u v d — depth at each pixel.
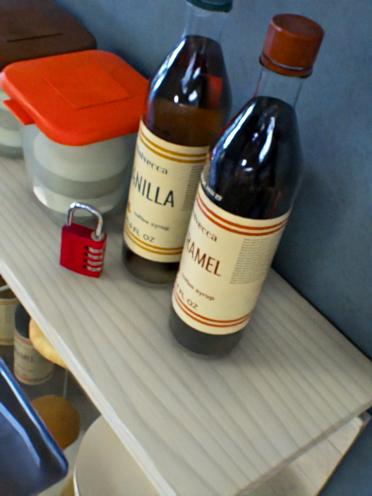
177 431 0.506
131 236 0.582
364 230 0.560
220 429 0.515
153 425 0.506
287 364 0.576
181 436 0.504
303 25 0.391
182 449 0.496
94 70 0.619
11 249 0.617
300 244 0.628
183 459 0.490
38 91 0.577
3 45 0.626
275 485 0.774
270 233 0.465
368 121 0.521
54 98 0.573
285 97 0.583
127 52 0.754
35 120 0.558
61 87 0.586
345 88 0.528
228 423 0.520
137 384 0.531
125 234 0.593
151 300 0.602
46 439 0.697
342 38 0.515
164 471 0.480
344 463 0.681
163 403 0.523
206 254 0.482
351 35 0.508
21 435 0.696
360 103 0.521
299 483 0.733
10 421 0.699
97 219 0.566
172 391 0.533
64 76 0.601
